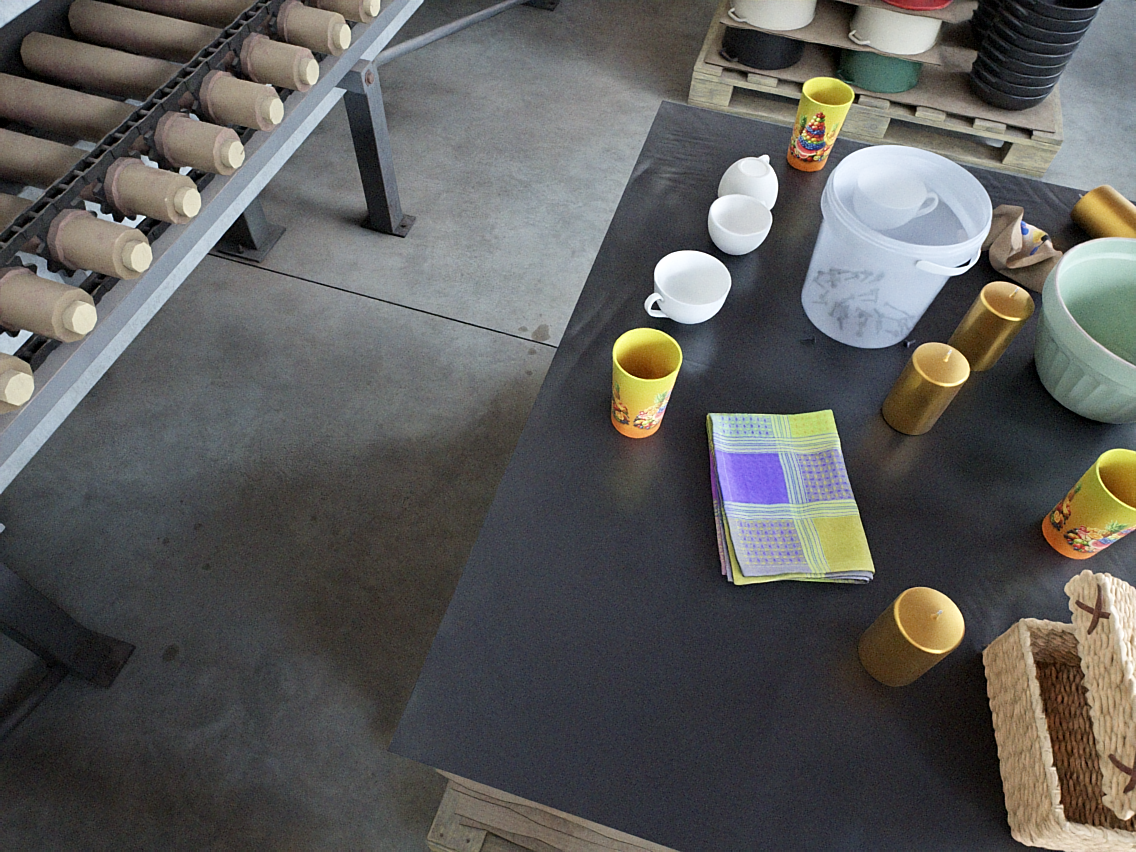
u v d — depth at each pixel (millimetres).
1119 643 666
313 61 1106
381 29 1382
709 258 1099
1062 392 1024
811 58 2683
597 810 753
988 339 1036
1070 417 1050
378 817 1434
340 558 1721
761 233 1149
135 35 1123
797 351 1095
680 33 3014
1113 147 2713
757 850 739
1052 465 1004
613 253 1191
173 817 1420
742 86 2643
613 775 771
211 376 1987
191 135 979
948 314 1149
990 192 1314
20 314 817
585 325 1106
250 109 1034
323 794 1452
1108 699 656
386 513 1788
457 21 2400
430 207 2386
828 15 2587
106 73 1062
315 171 2458
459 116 2653
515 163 2523
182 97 1051
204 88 1035
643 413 950
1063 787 778
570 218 2385
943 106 2553
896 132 2678
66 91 1014
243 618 1635
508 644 841
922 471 990
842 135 2678
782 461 974
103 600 1644
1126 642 672
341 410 1945
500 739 786
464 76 2788
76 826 1405
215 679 1562
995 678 819
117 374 1978
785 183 1305
